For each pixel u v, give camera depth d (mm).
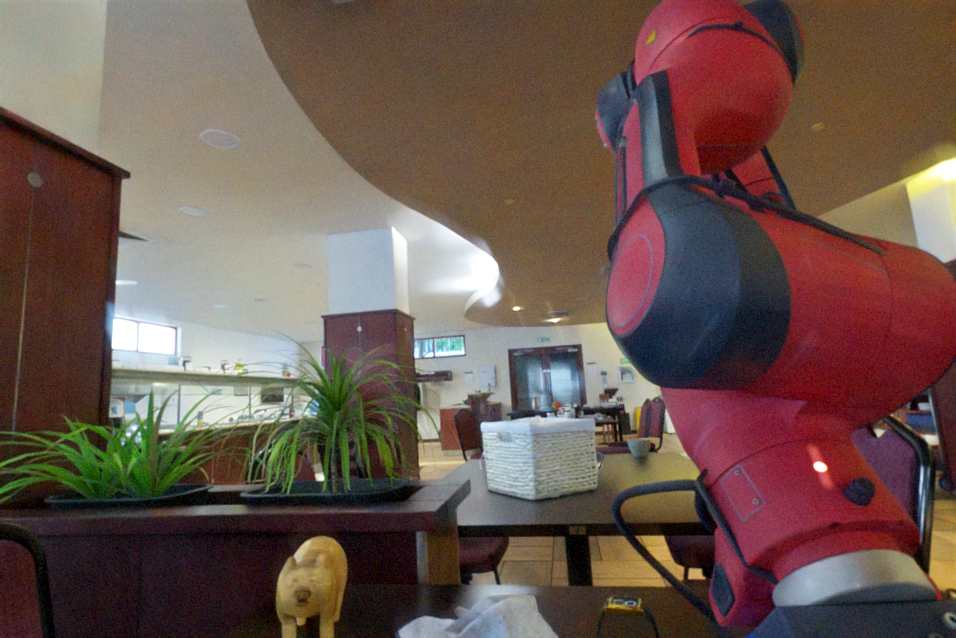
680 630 605
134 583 951
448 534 1035
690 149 301
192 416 9528
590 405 7468
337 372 995
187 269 6145
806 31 2263
